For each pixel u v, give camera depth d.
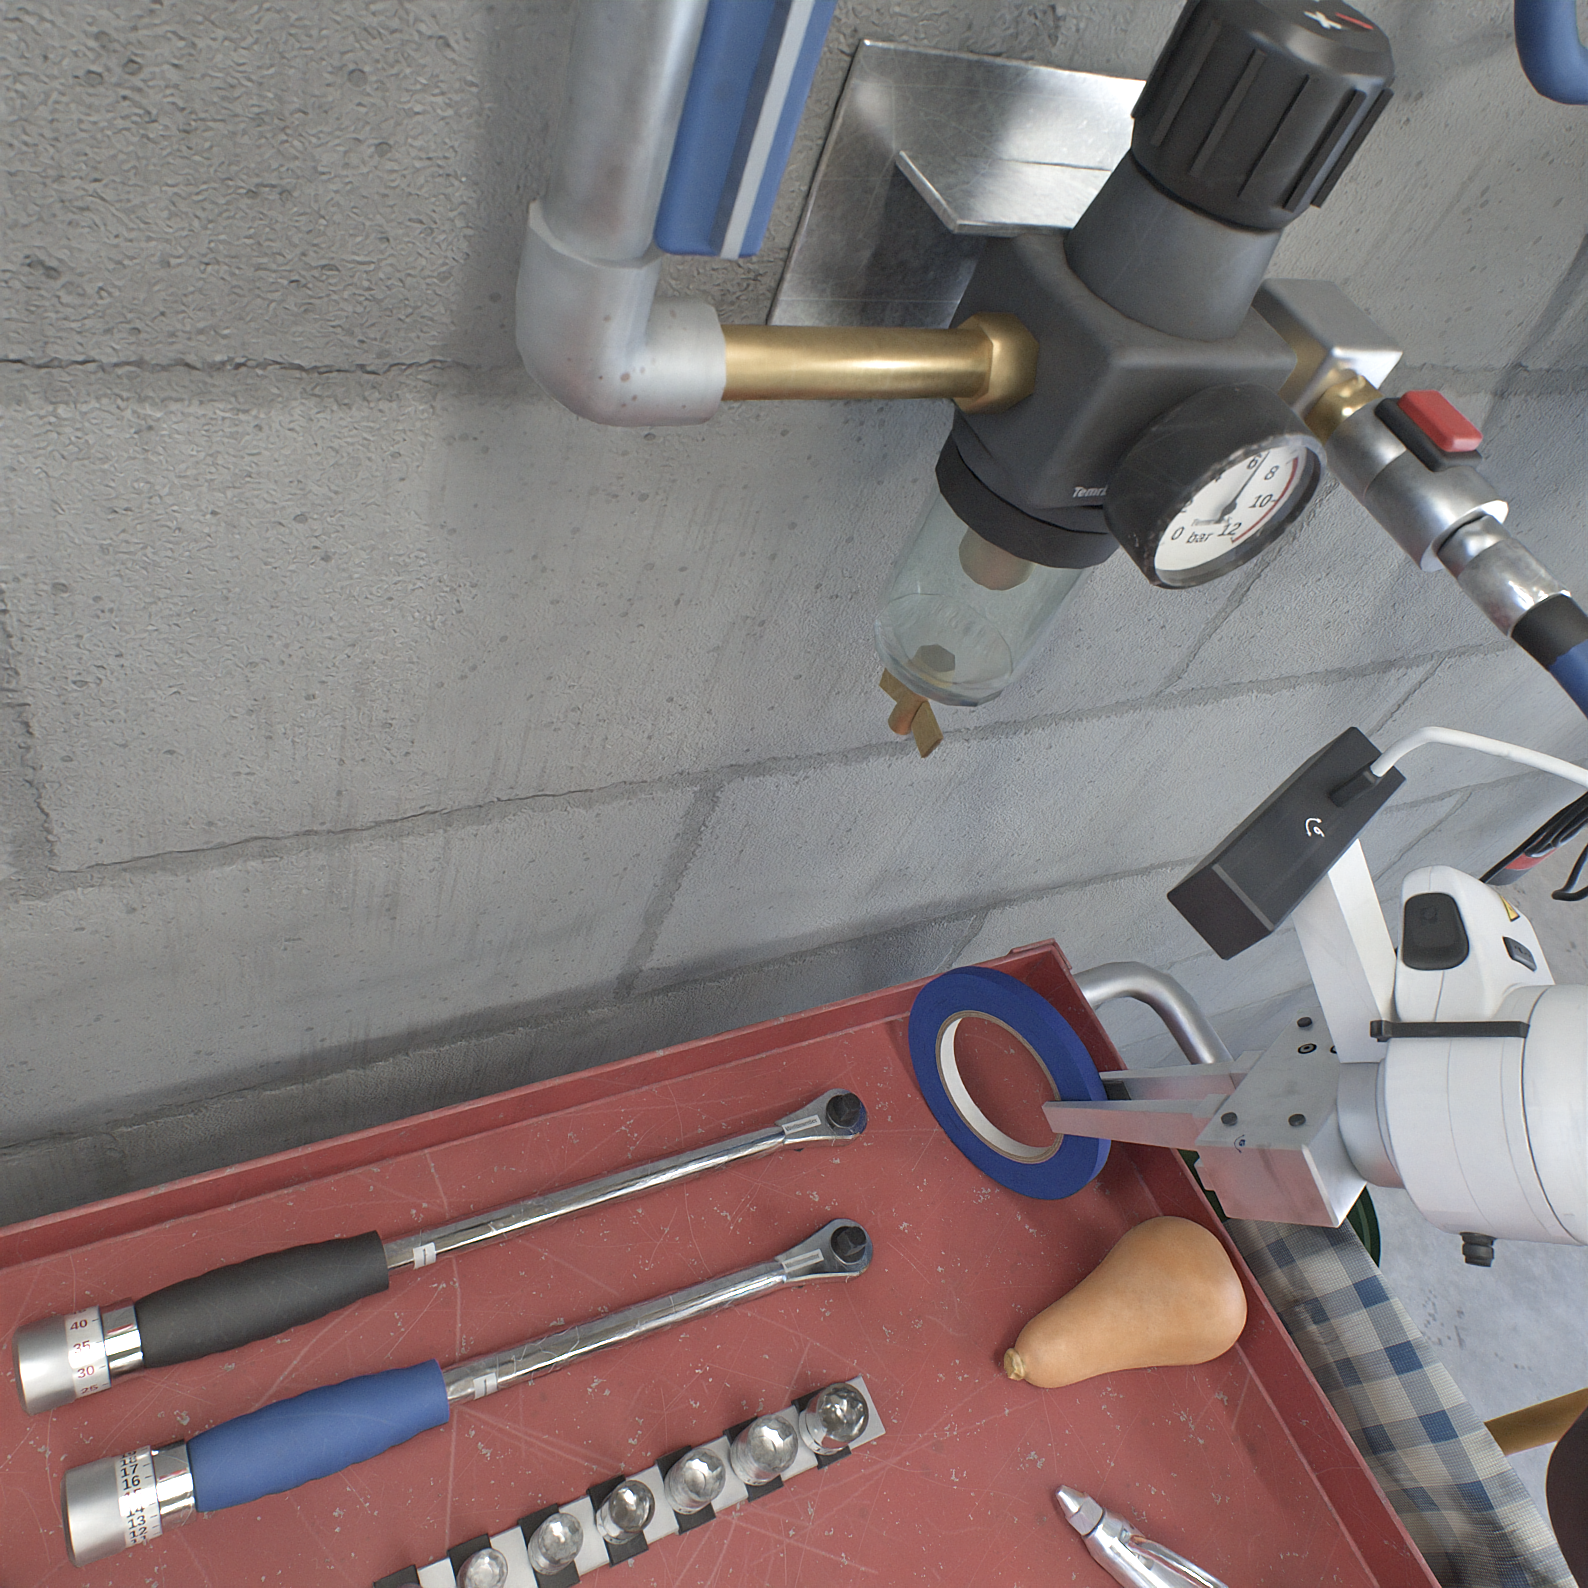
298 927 0.504
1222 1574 0.587
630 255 0.244
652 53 0.213
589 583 0.413
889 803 0.628
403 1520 0.506
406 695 0.419
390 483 0.348
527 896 0.557
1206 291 0.300
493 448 0.353
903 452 0.422
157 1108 0.580
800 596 0.464
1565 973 2.176
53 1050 0.503
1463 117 0.403
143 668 0.365
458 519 0.368
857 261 0.345
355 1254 0.535
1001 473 0.340
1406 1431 0.643
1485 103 0.402
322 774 0.434
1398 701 0.813
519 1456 0.531
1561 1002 0.427
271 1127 0.639
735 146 0.195
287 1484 0.484
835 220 0.332
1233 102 0.269
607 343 0.253
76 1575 0.466
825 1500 0.556
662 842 0.569
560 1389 0.552
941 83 0.312
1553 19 0.332
